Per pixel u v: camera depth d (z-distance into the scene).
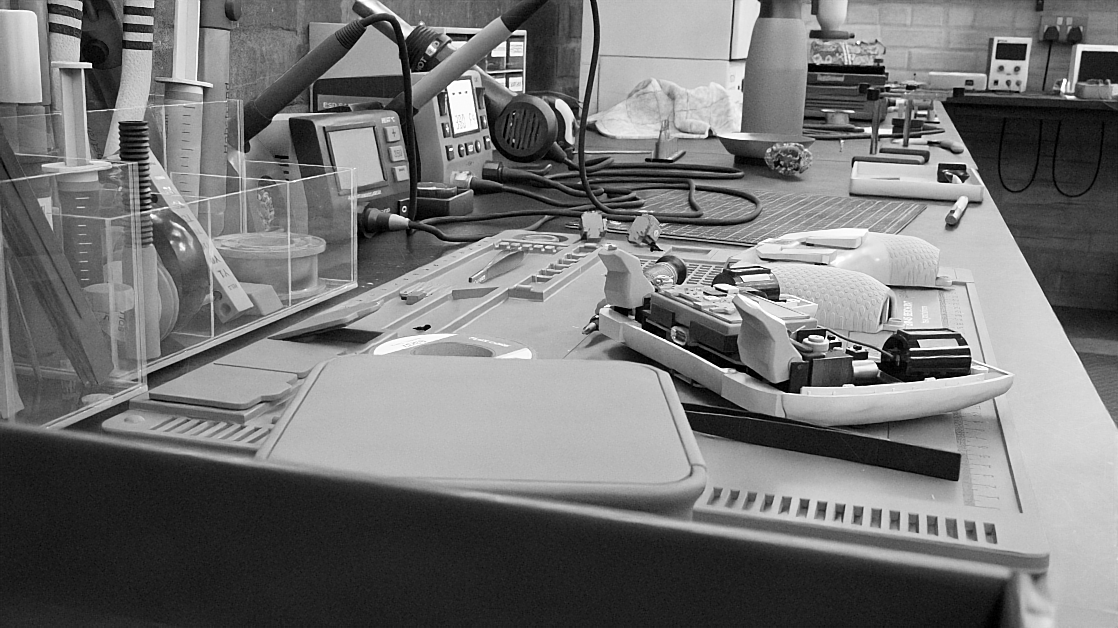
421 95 0.905
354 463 0.255
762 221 0.935
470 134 1.024
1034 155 4.245
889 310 0.607
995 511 0.360
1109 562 0.341
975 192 1.113
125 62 0.572
